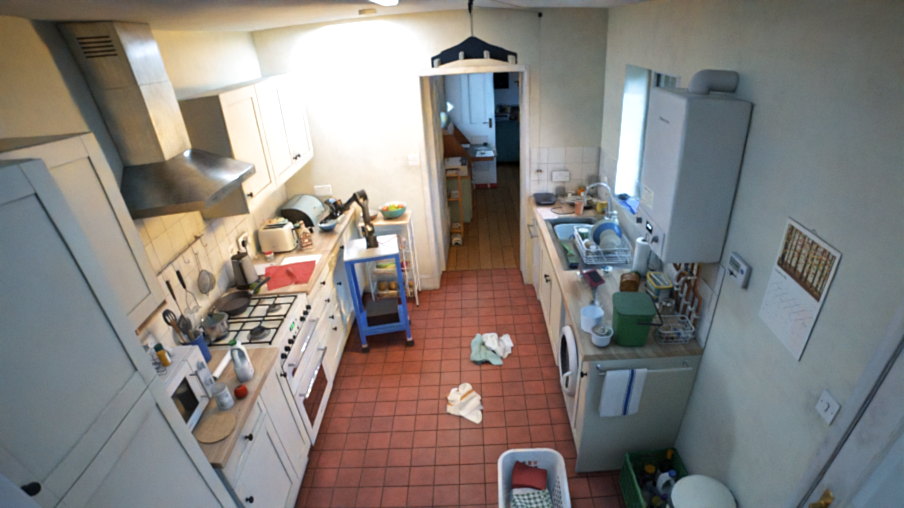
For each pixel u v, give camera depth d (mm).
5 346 923
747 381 1850
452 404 3300
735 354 1944
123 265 1590
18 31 1483
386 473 2825
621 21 2962
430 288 4637
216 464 1755
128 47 1680
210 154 2197
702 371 2282
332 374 3359
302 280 2986
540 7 3195
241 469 1947
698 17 1924
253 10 1804
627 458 2512
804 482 1446
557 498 2508
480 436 3055
